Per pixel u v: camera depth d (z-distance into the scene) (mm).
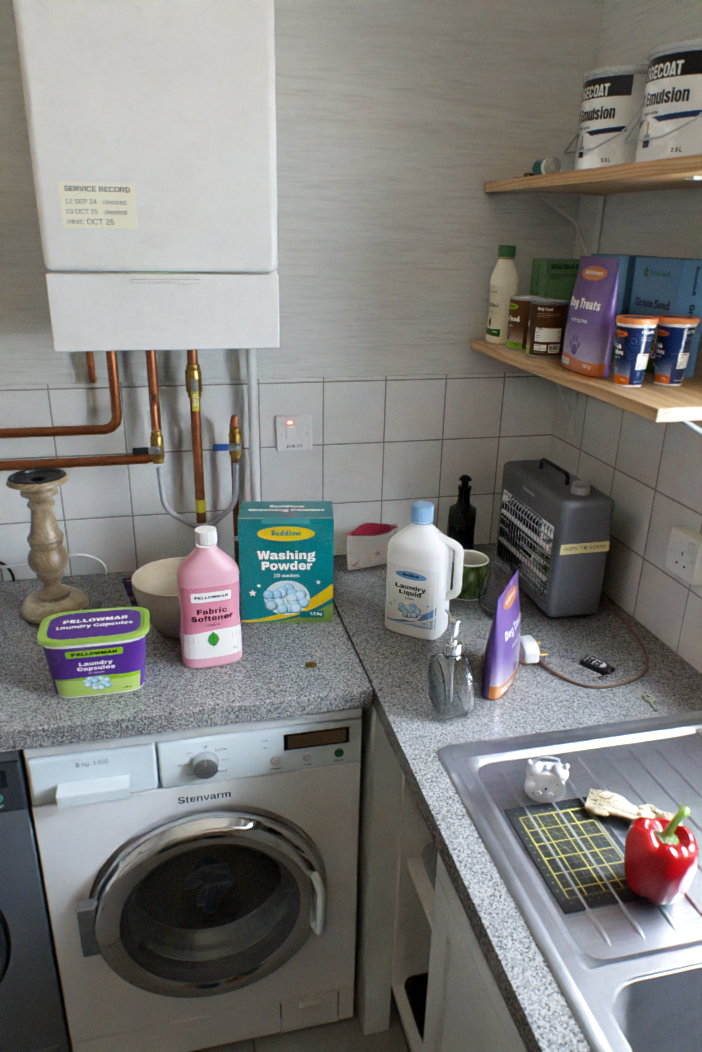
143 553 1798
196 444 1671
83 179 1237
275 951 1530
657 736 1250
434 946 1243
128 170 1247
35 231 1514
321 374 1747
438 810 1079
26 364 1598
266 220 1322
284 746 1400
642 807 1065
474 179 1669
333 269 1670
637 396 1194
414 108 1591
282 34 1489
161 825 1396
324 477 1832
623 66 1245
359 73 1544
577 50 1622
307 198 1606
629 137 1278
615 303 1290
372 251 1675
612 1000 815
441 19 1543
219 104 1243
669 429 1470
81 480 1704
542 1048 767
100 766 1328
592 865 992
